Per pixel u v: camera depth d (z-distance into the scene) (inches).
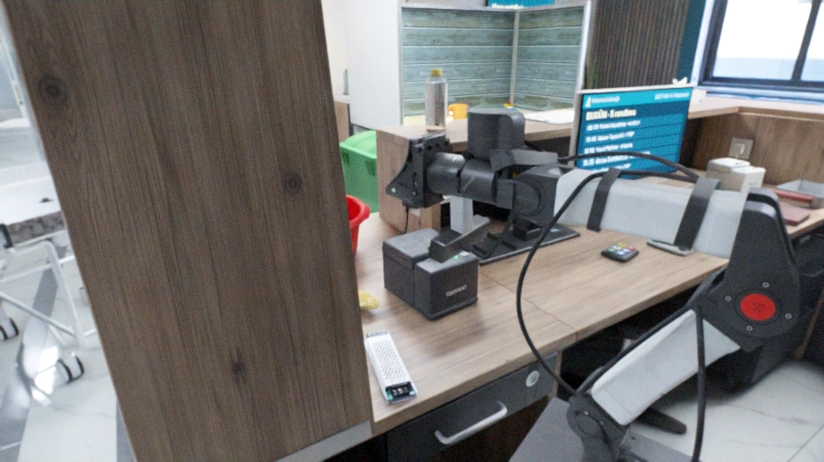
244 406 22.94
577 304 41.57
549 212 21.26
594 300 42.21
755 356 68.11
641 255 51.28
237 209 21.06
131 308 19.51
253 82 20.43
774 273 16.20
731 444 62.77
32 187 84.76
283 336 23.35
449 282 38.74
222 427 22.54
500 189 22.12
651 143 62.29
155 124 18.76
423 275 38.03
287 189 22.10
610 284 45.04
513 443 46.82
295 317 23.51
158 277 19.84
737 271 16.89
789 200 65.31
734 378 71.36
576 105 54.39
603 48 222.30
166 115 18.90
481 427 34.56
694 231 17.91
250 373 22.79
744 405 69.62
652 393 21.27
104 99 17.71
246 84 20.30
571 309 40.79
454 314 40.12
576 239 55.68
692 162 88.19
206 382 21.73
